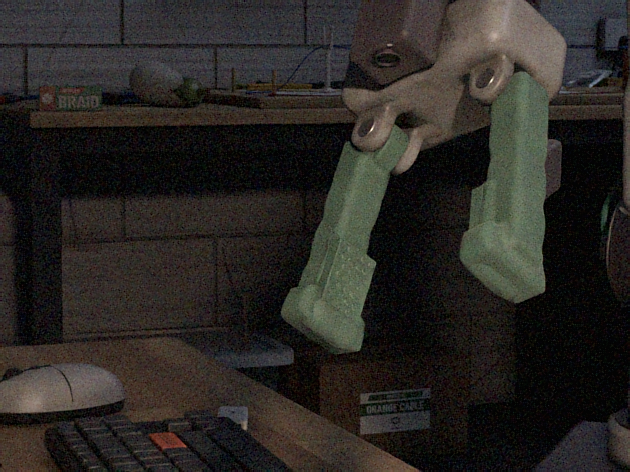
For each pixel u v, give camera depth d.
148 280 3.674
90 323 3.638
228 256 3.732
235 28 3.685
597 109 3.132
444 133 0.743
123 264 3.650
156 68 3.006
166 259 3.683
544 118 0.683
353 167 0.732
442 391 3.435
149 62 3.023
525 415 3.829
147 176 3.649
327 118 2.947
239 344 3.358
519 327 3.972
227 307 3.743
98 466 1.062
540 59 0.706
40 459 1.167
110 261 3.640
